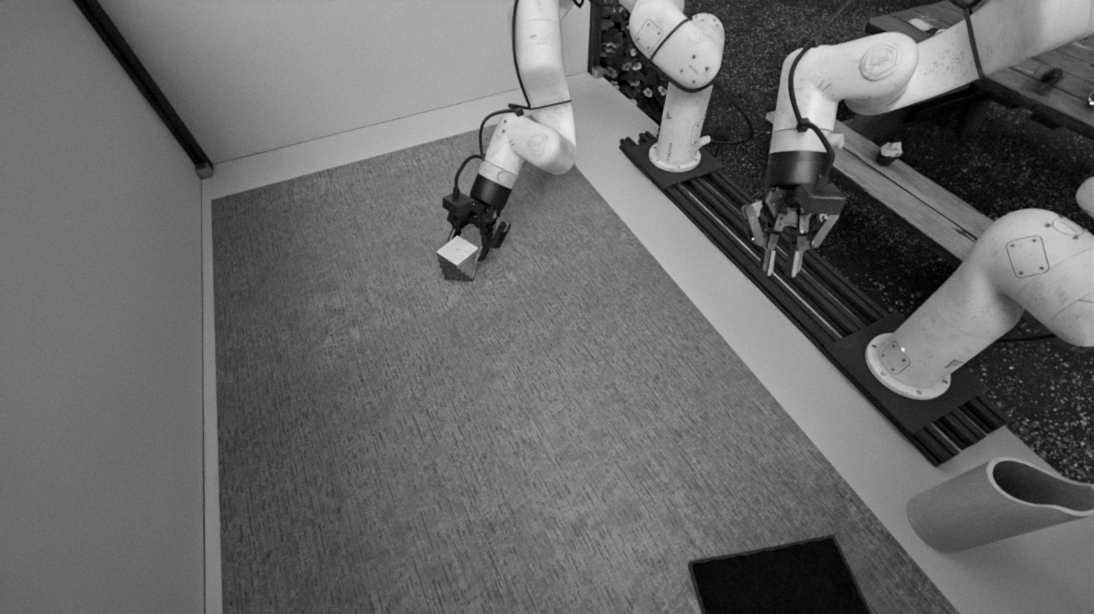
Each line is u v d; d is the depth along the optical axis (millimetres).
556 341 862
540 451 733
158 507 599
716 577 618
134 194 838
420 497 693
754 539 650
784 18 3731
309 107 1229
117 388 609
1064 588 609
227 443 750
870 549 640
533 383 808
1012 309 599
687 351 843
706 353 840
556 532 660
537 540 654
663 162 1122
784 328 872
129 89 981
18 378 476
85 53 859
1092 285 491
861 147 1978
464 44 1284
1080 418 1609
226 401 797
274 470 722
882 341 795
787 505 677
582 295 929
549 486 700
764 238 663
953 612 594
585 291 935
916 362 706
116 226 746
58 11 822
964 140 2646
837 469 709
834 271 917
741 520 666
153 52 1014
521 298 927
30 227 568
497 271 973
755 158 2574
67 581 445
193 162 1177
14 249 532
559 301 920
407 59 1248
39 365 506
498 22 1282
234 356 853
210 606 612
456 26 1242
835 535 652
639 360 833
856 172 1873
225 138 1195
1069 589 608
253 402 795
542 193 1129
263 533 666
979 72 558
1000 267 559
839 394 786
